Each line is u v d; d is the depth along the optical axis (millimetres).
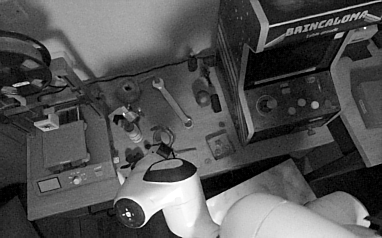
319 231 268
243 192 949
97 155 892
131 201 483
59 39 866
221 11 765
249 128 790
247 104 799
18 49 525
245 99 797
